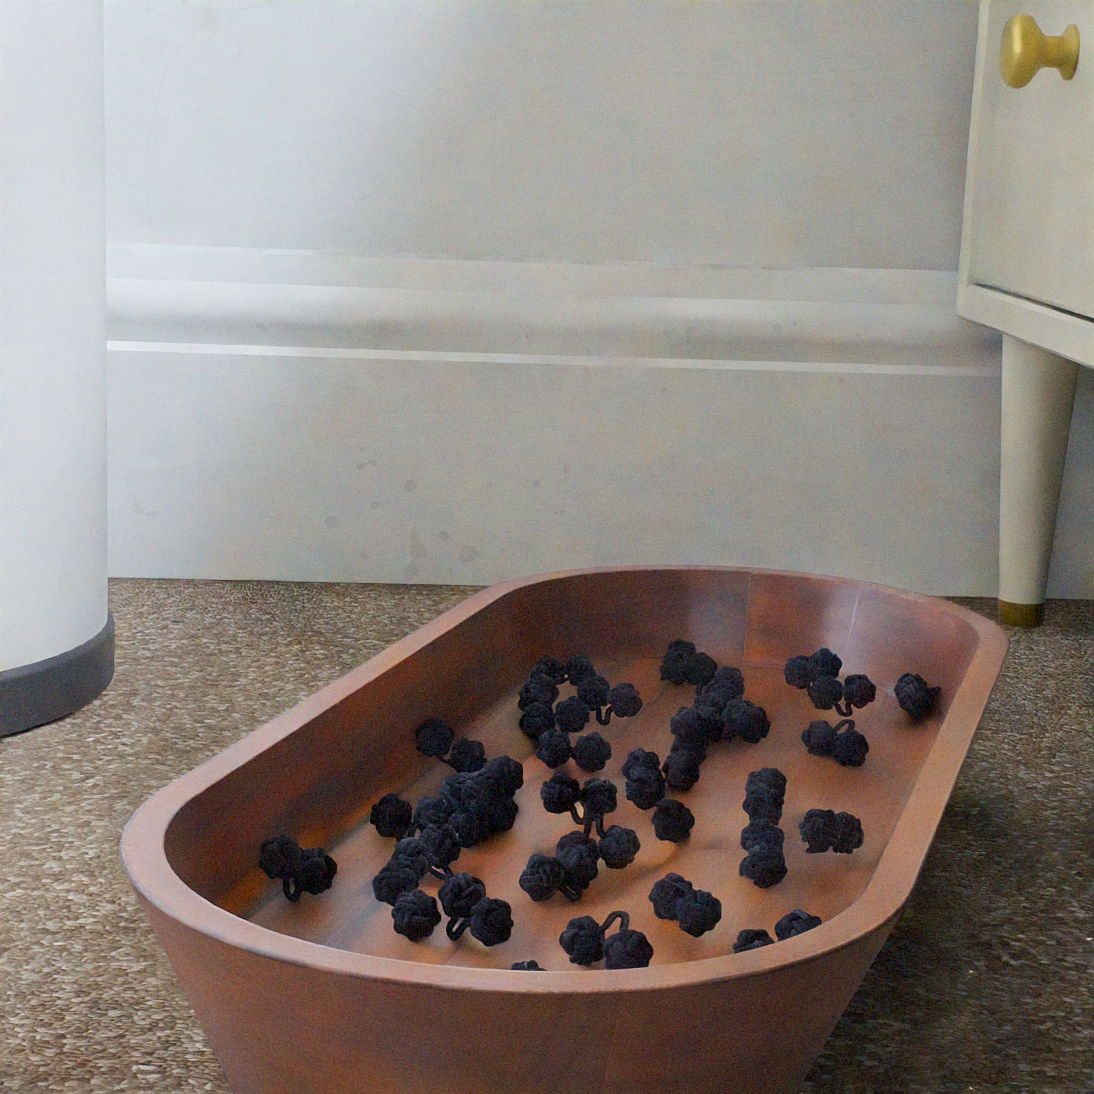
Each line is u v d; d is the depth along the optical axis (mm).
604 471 1157
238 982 493
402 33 1130
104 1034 600
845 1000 525
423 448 1149
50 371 863
